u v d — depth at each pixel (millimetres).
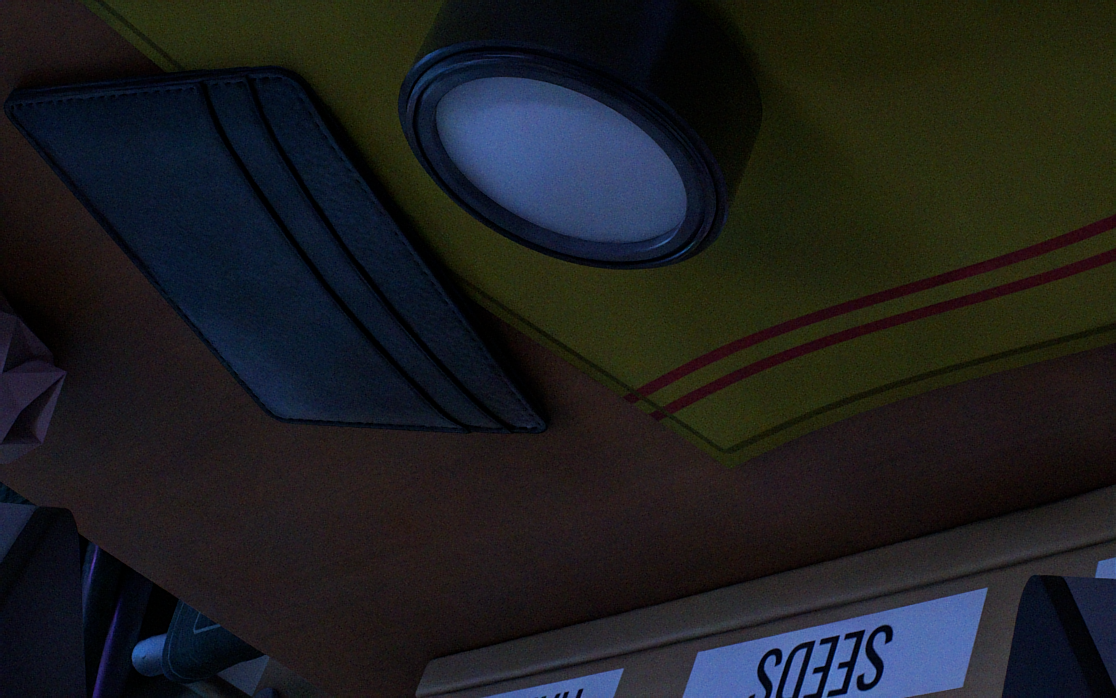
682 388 339
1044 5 237
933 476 337
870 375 316
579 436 369
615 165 261
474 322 341
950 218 277
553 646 439
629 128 254
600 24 248
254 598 497
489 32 250
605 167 262
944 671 324
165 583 511
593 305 328
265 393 390
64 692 123
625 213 271
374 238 327
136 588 1077
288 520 448
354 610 479
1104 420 306
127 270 377
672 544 392
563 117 256
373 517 430
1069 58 243
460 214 319
